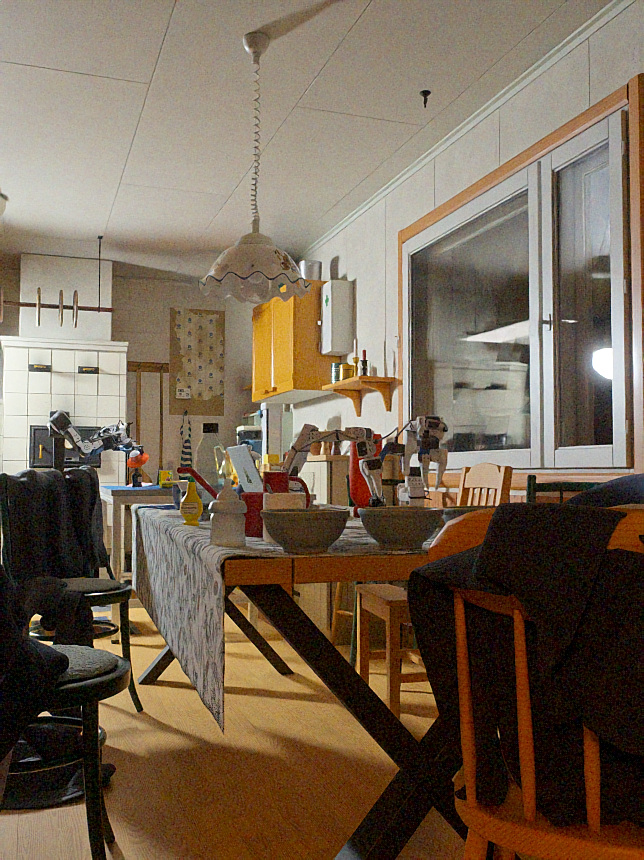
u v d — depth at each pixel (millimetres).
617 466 2713
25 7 2809
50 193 4677
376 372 4679
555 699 903
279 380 5399
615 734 807
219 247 5791
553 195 3083
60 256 6010
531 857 1914
